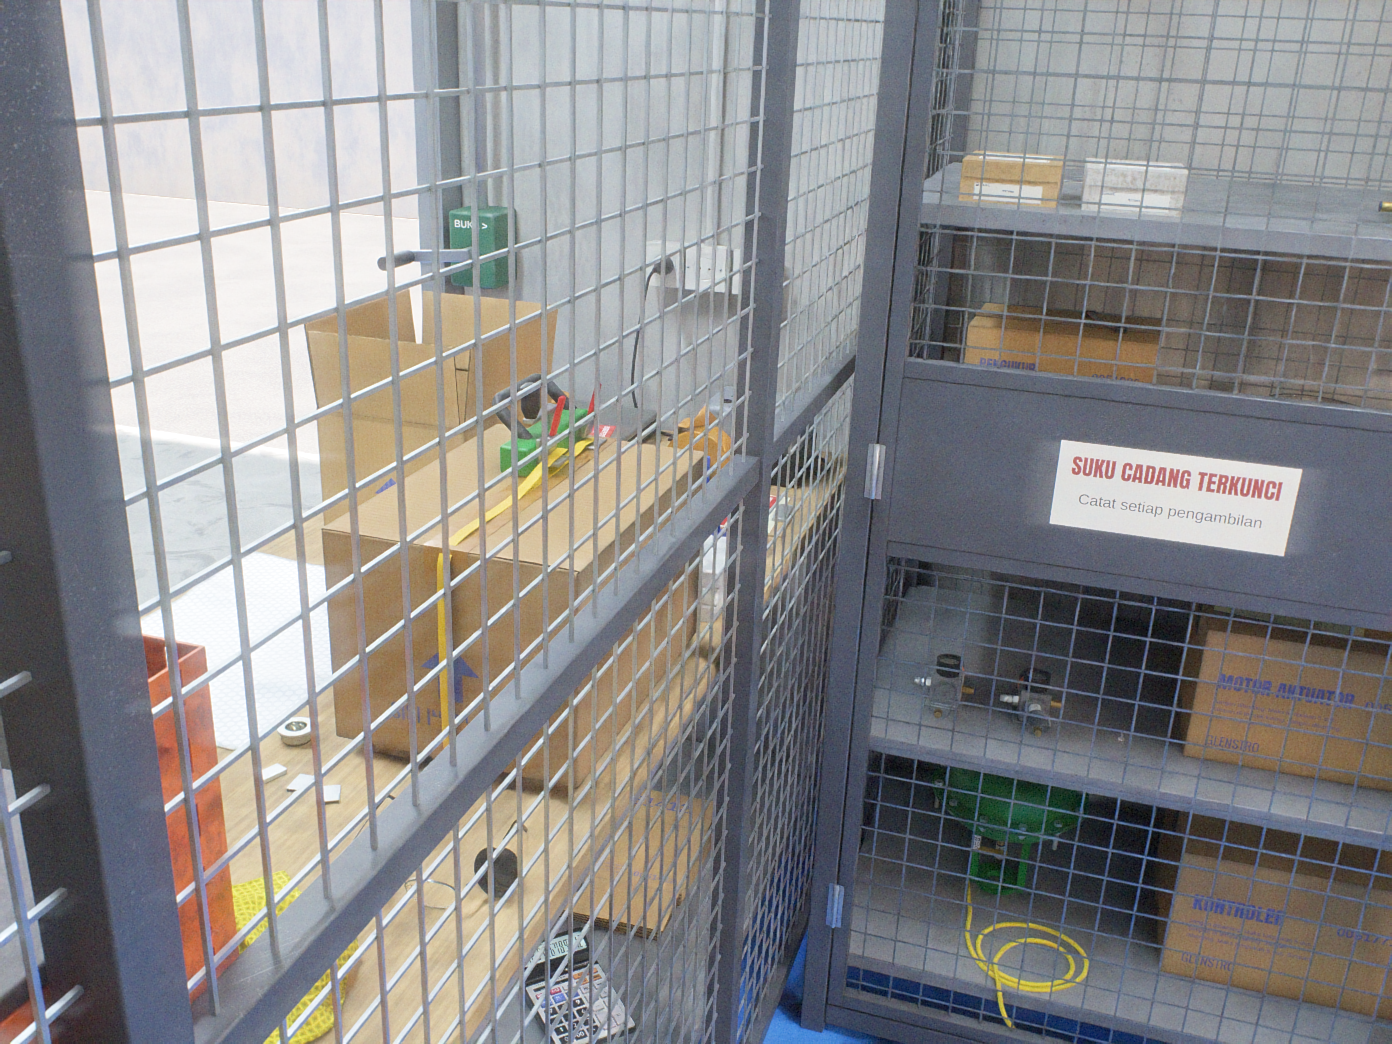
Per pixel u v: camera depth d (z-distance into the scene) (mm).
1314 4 2082
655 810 2419
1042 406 1752
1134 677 2277
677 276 2550
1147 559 1778
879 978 2360
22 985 568
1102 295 2359
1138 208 1730
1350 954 1893
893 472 1850
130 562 517
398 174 10531
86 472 487
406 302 2103
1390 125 2131
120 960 546
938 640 2386
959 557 1861
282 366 627
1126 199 1730
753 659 1612
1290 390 2314
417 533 783
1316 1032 2072
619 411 1078
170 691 630
